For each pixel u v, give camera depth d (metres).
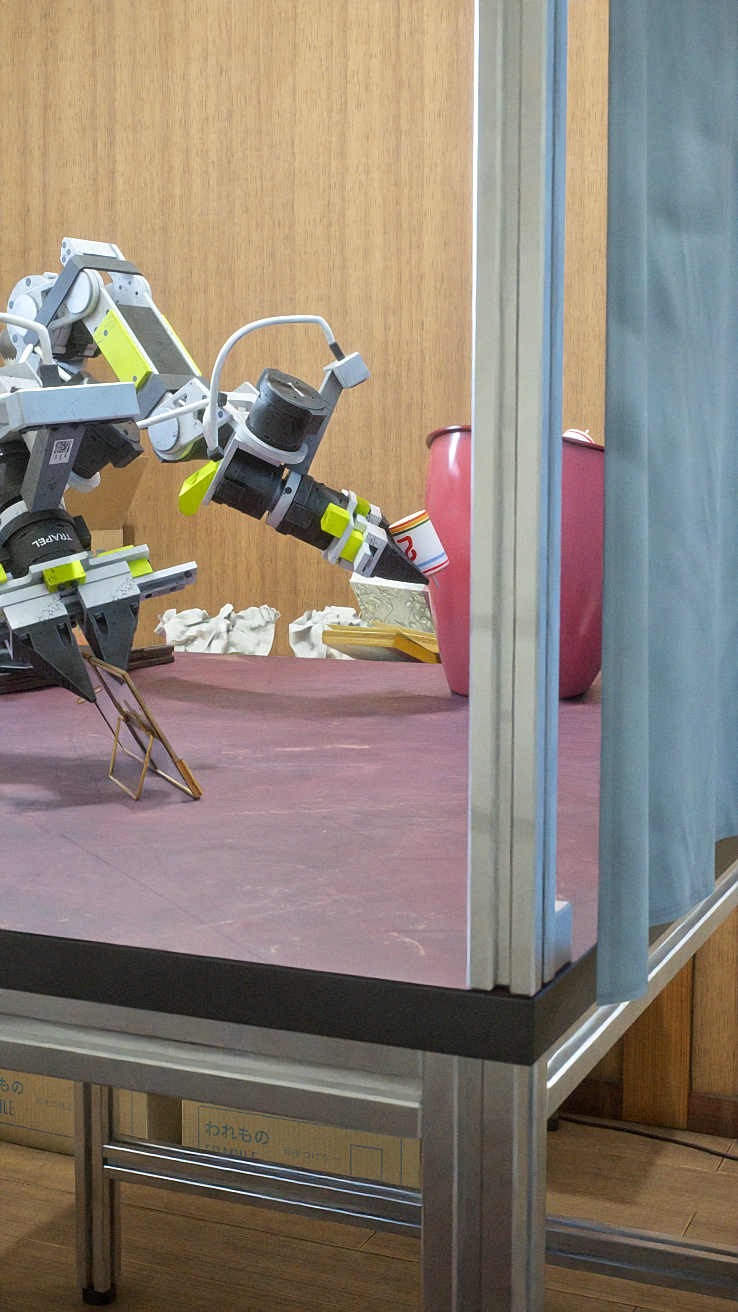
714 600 0.861
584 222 2.766
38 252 3.189
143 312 1.682
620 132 0.656
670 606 0.806
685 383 0.808
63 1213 2.500
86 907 0.846
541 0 0.659
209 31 3.005
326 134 2.933
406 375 2.915
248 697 1.679
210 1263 2.341
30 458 1.237
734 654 1.008
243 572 3.077
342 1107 0.751
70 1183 2.607
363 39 2.890
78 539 1.273
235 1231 2.442
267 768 1.261
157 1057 0.794
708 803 0.865
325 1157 2.502
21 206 3.195
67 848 0.983
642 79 0.667
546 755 0.706
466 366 2.870
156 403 1.614
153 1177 2.163
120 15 3.073
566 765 1.277
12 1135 2.761
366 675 1.874
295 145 2.959
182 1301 2.232
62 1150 2.717
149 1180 2.166
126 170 3.098
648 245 0.774
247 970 0.752
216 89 3.010
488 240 0.676
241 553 3.075
